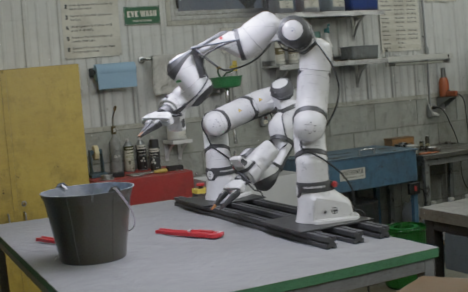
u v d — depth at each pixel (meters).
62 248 2.594
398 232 5.164
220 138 3.523
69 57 4.991
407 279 5.199
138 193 4.732
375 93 5.985
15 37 4.847
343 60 5.621
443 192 6.299
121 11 5.130
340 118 5.855
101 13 5.065
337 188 5.176
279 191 4.977
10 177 4.404
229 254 2.578
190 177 4.868
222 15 5.450
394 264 2.339
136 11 5.163
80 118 4.564
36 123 4.457
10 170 4.403
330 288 2.258
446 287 1.769
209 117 3.391
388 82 6.031
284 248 2.598
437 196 6.274
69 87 4.528
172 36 5.286
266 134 5.605
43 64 4.933
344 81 5.859
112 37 5.104
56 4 4.946
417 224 5.396
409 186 5.405
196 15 5.370
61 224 2.559
